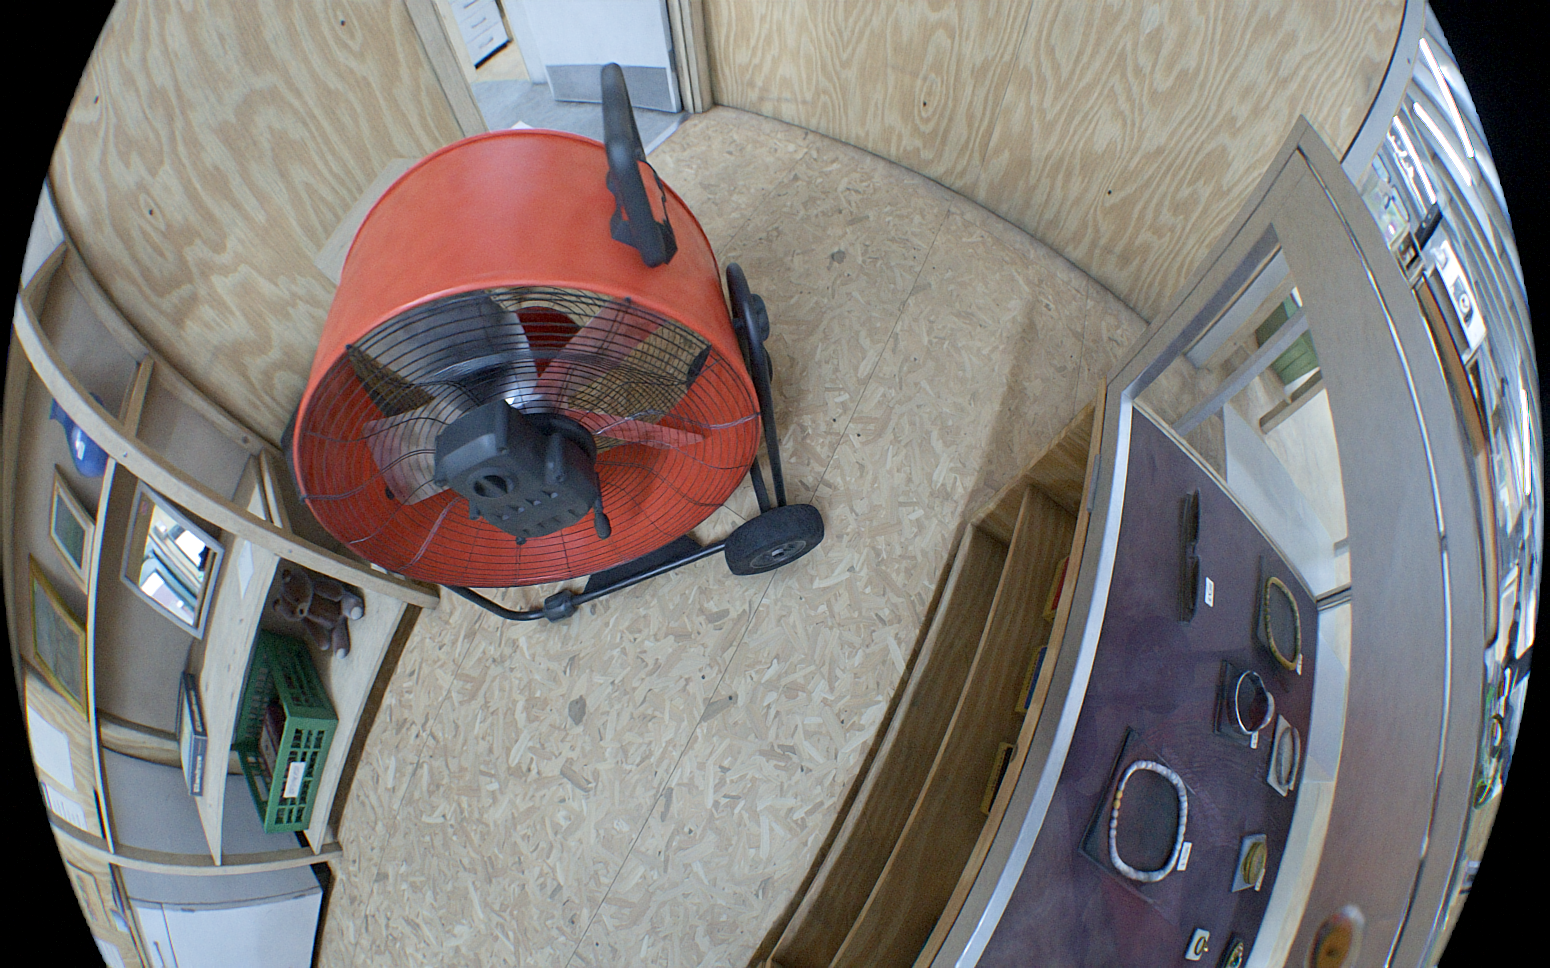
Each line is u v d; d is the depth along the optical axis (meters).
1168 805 0.245
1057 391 1.045
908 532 0.930
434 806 0.726
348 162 0.508
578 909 0.675
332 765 0.627
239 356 0.414
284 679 0.560
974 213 1.284
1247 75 0.363
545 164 0.321
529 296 1.202
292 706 0.537
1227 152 0.559
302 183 0.423
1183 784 0.244
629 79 1.453
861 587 0.895
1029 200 1.159
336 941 0.515
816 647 0.858
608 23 1.234
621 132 0.238
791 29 1.130
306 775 0.562
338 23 0.299
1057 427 1.009
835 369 1.070
